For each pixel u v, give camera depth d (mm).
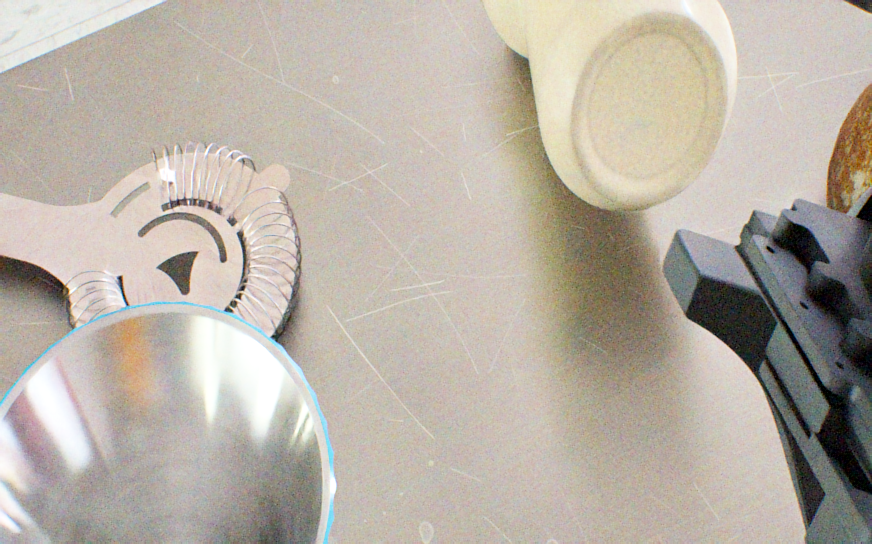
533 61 728
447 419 750
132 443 665
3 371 773
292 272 771
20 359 775
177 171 797
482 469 739
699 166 720
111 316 652
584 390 752
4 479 636
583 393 751
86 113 829
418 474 740
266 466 652
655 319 765
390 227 793
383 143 812
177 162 799
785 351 488
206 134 820
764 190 789
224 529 671
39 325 781
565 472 736
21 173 817
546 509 730
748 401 745
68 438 654
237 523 667
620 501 729
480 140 810
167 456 668
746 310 535
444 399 754
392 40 837
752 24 828
